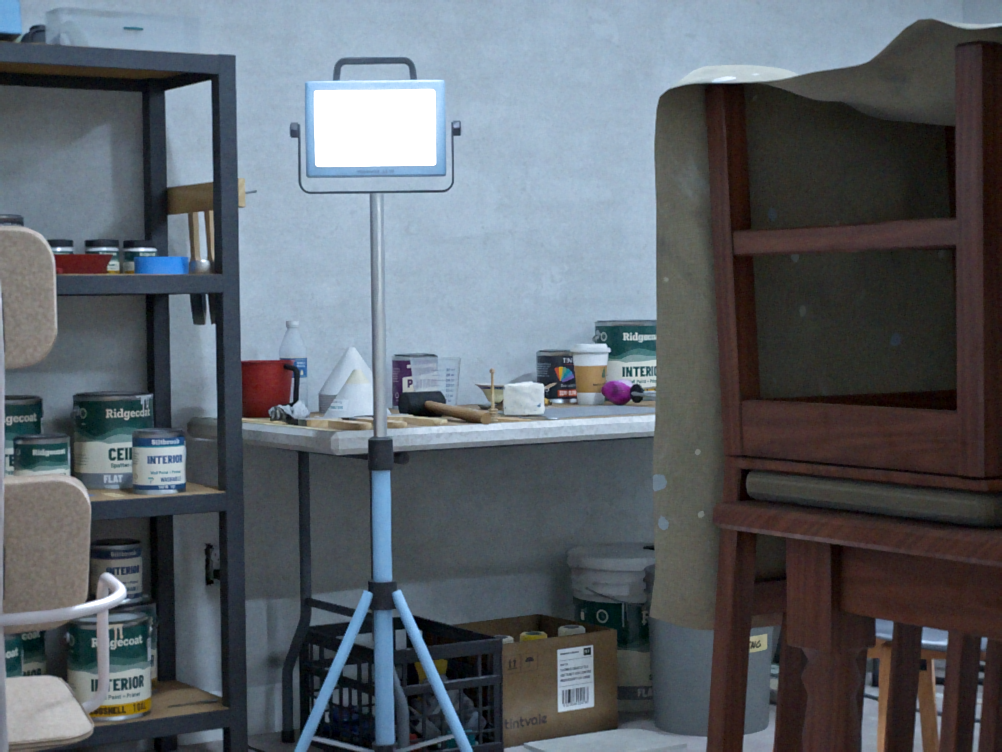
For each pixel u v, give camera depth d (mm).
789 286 2444
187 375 4500
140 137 4428
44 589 2668
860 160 2469
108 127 4386
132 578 4244
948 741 2552
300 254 4649
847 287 2498
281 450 4632
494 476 4953
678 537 2349
